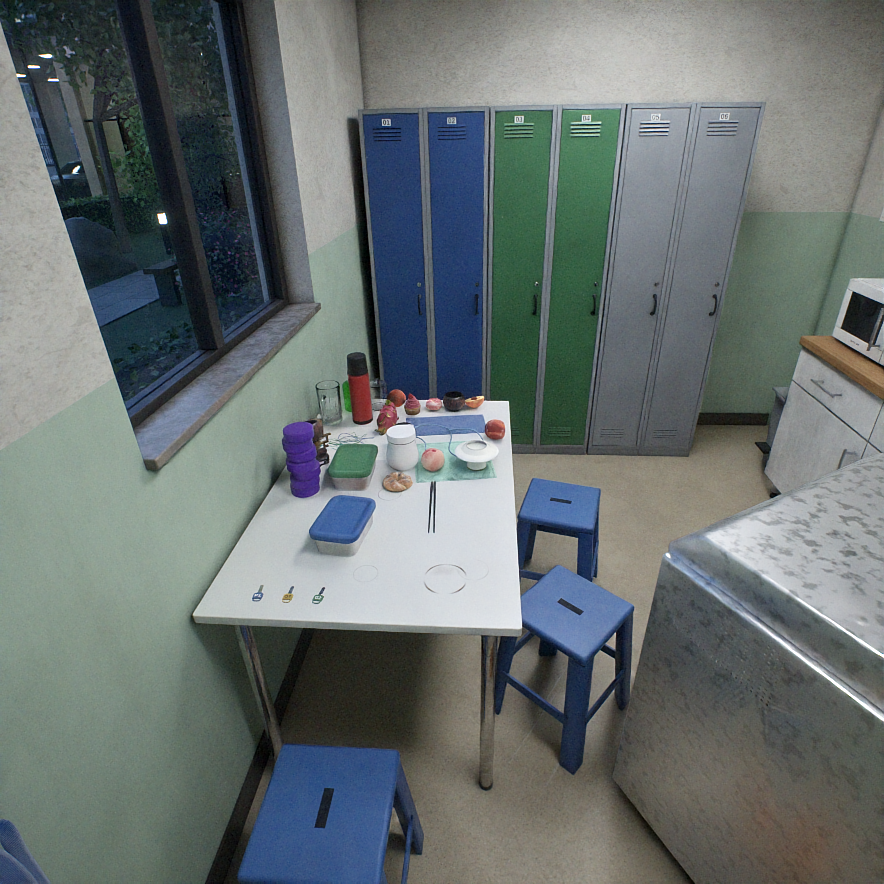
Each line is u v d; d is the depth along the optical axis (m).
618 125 2.443
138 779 1.071
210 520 1.346
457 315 2.916
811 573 0.980
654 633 1.259
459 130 2.492
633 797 1.506
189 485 1.248
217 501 1.380
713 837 1.243
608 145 2.484
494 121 2.468
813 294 3.169
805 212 2.963
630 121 2.434
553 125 2.460
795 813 1.016
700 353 2.928
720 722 1.137
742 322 3.277
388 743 1.731
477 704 1.847
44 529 0.835
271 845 1.078
